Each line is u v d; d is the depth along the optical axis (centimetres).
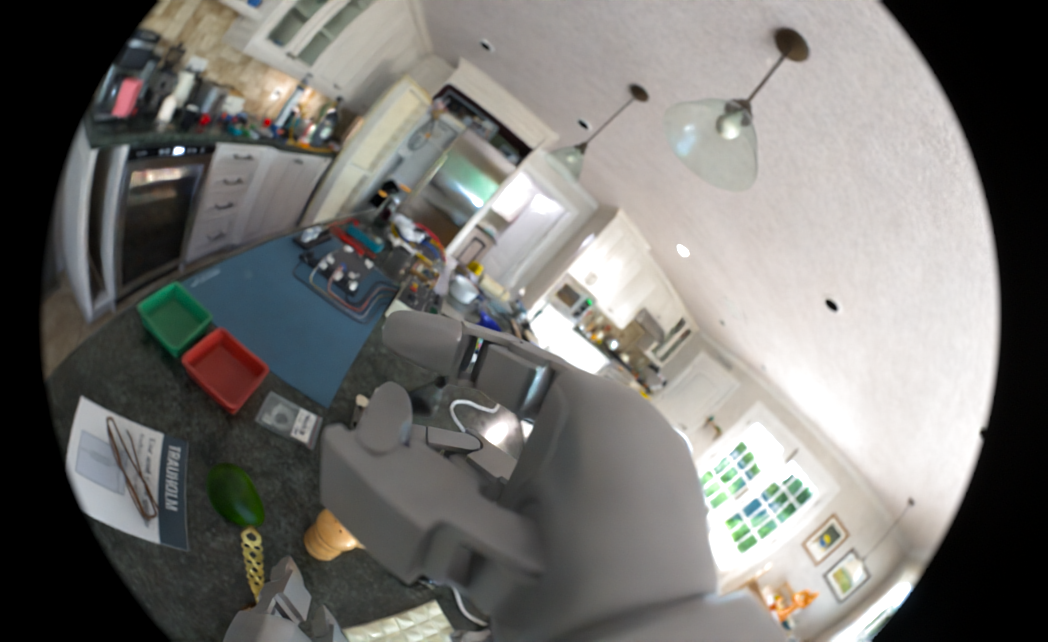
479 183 259.5
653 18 53.6
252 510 15.5
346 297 67.1
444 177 250.3
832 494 125.4
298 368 40.4
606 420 5.8
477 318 133.6
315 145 157.5
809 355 144.6
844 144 32.5
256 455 23.1
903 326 36.3
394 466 5.2
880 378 61.5
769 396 282.3
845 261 64.7
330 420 38.8
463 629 21.2
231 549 10.4
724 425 320.4
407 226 151.7
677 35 54.8
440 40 167.2
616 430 5.5
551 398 8.1
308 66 92.9
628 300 396.3
